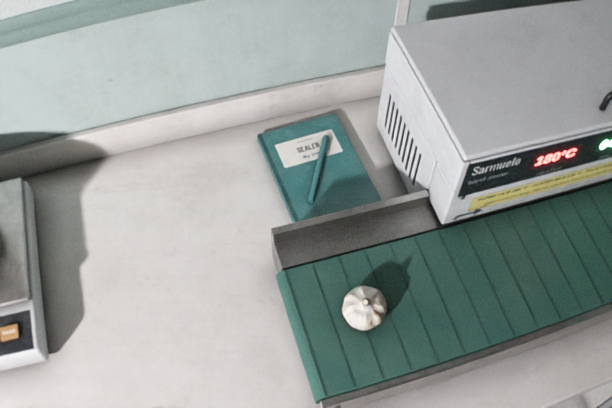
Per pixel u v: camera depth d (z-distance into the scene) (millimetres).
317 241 954
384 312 863
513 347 868
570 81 911
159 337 943
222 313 968
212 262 1015
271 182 1102
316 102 1179
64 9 856
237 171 1114
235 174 1110
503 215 984
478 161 841
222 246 1032
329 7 1018
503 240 959
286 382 910
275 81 1125
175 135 1138
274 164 1106
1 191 999
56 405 877
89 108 1039
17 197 993
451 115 865
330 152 1122
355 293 866
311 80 1140
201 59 1030
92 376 905
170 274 1002
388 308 895
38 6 843
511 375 917
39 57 918
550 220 980
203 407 886
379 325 881
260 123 1174
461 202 921
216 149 1140
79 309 964
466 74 910
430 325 881
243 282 997
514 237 962
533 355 934
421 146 966
